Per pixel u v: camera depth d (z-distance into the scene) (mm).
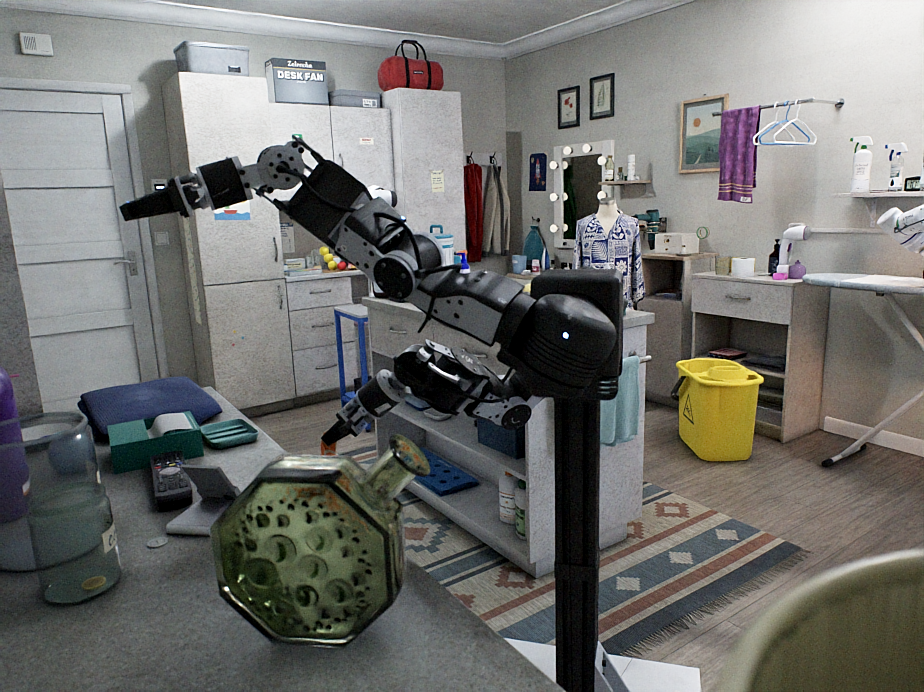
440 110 4688
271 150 820
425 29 4875
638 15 4347
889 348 3380
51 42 3771
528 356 765
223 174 812
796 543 2547
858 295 3468
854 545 2518
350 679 613
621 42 4510
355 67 4834
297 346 4364
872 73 3260
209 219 3932
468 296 779
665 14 4190
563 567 988
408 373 970
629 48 4461
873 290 2928
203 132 3839
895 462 3256
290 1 4091
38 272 3950
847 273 3498
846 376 3581
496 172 5524
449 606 718
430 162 4708
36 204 3892
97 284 4134
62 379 4107
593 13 4566
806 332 3508
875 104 3269
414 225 4715
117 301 4212
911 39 3103
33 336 3986
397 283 809
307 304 4358
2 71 3694
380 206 834
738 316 3644
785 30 3581
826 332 3626
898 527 2639
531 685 598
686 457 3408
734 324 4091
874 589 223
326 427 4062
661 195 4420
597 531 993
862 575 220
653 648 1989
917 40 3083
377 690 598
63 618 721
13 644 680
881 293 3018
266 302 4202
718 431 3296
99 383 4227
